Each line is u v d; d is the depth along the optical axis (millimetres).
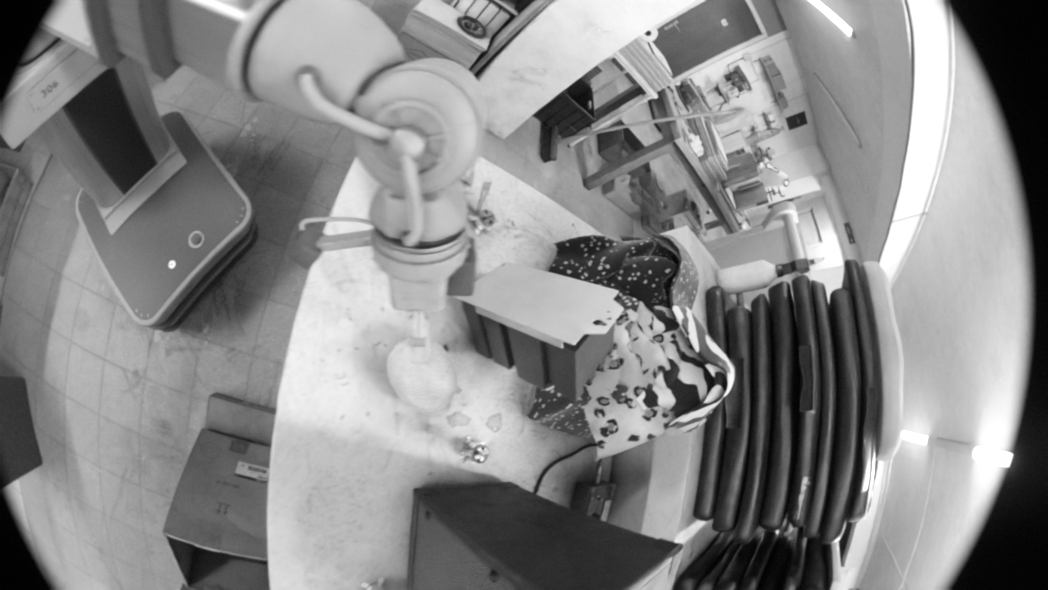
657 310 441
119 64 157
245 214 656
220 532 365
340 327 328
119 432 429
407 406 359
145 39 51
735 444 448
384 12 1161
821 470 295
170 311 517
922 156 510
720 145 1565
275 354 868
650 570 165
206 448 542
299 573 224
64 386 280
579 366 303
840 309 338
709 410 366
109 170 297
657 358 396
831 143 2339
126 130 287
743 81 2527
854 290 327
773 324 479
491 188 500
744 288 636
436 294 212
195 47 75
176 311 558
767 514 348
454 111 119
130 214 419
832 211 2912
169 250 507
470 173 358
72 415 284
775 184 3723
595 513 463
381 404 340
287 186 961
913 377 1166
